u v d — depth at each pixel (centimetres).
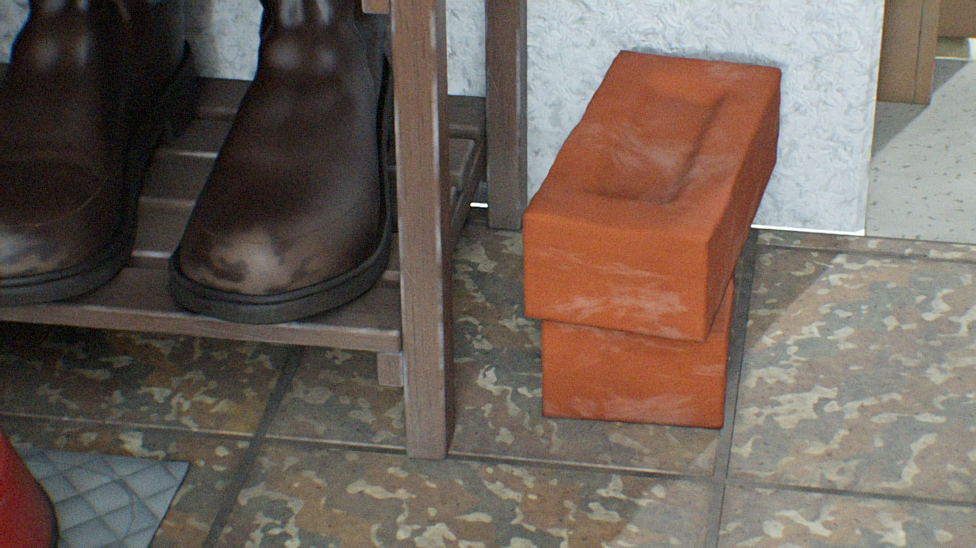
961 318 127.4
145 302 113.3
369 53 122.1
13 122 117.3
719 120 121.1
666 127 122.3
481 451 115.5
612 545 108.5
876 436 116.8
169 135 128.6
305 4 117.8
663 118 123.3
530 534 109.2
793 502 111.7
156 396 119.9
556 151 136.4
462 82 135.0
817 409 119.0
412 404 112.9
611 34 131.9
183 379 121.4
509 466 114.3
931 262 133.1
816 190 135.1
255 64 136.5
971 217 137.9
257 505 111.2
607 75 126.3
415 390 112.4
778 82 126.1
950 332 126.0
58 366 122.5
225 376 121.6
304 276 109.5
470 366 122.6
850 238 135.6
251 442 116.3
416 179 106.2
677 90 125.8
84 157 115.9
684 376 115.8
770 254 133.8
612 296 112.7
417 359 111.4
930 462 114.8
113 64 120.6
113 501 110.6
